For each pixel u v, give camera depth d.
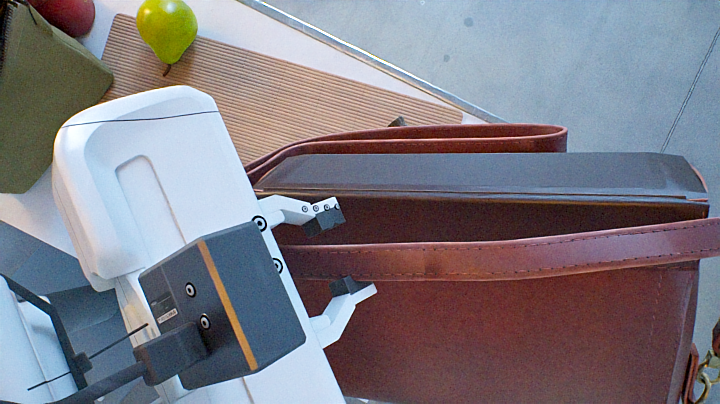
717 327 0.329
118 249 0.190
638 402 0.330
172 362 0.142
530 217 0.291
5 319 0.120
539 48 1.564
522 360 0.334
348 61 0.655
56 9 0.590
